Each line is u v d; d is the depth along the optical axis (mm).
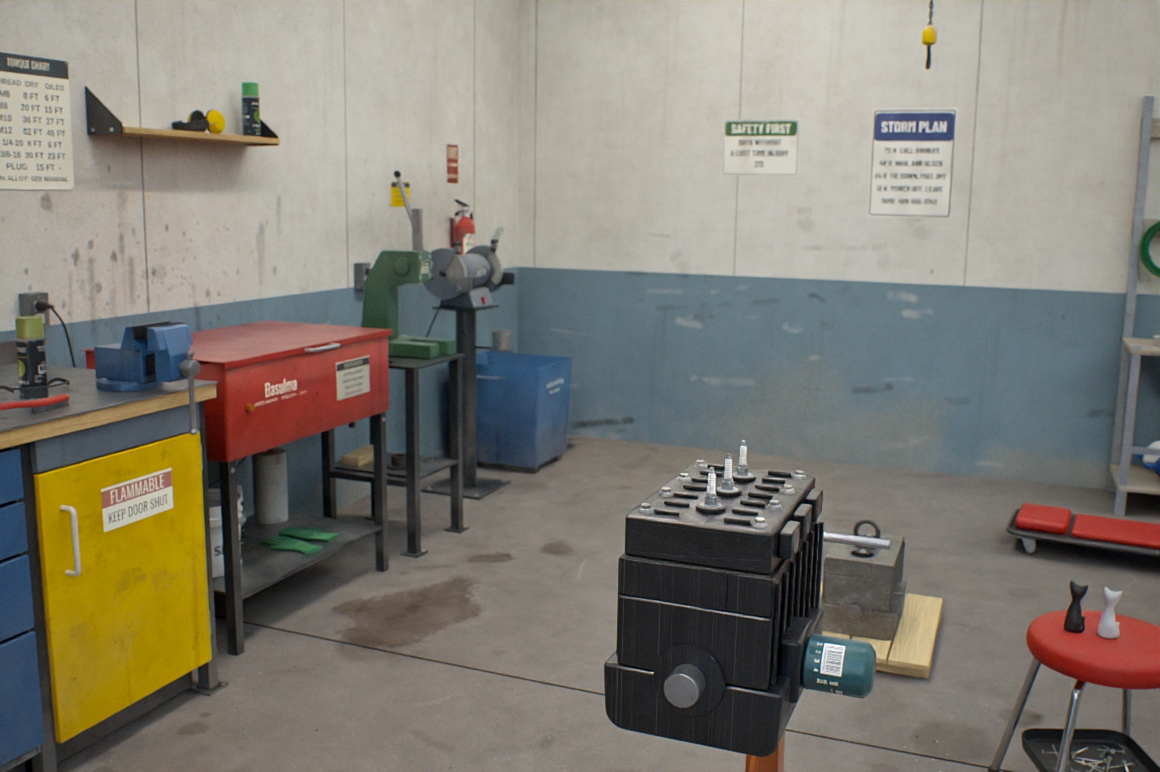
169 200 3757
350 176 4770
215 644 3055
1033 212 5325
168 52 3692
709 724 1423
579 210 6245
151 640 2790
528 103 6265
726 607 1389
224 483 3205
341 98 4659
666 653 1424
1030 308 5395
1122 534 4244
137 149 3599
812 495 1570
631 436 6331
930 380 5636
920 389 5662
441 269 4890
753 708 1395
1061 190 5261
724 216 5926
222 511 3225
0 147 3098
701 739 1431
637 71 5989
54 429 2440
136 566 2722
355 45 4723
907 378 5679
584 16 6056
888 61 5478
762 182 5819
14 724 2399
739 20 5733
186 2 3750
